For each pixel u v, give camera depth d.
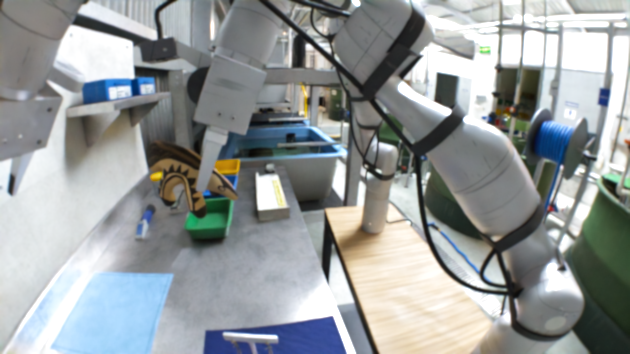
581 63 2.171
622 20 1.170
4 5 0.066
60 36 0.122
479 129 0.204
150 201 0.864
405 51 0.205
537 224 0.186
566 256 1.217
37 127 0.151
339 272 1.685
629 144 0.611
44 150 0.412
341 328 0.411
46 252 0.378
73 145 0.542
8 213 0.274
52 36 0.112
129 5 0.991
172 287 0.477
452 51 12.849
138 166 1.014
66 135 0.507
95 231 0.521
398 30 0.199
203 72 0.234
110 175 0.761
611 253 0.702
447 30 4.609
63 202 0.480
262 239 0.693
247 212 0.838
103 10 0.622
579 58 2.185
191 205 0.279
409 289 0.571
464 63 7.590
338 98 5.344
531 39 3.006
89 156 0.629
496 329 0.244
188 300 0.449
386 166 0.730
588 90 2.126
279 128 2.632
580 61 2.180
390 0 0.178
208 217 0.783
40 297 0.264
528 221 0.188
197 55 0.241
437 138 0.215
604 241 0.787
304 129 2.690
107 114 0.607
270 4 0.206
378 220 0.811
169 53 0.220
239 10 0.230
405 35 0.199
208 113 0.223
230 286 0.507
